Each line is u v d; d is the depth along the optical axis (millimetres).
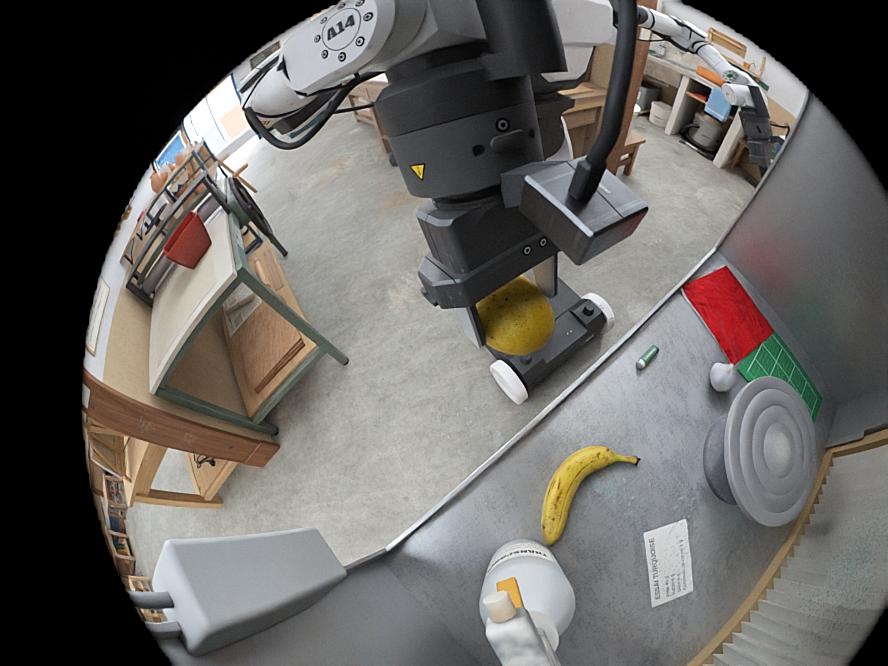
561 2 157
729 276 520
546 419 448
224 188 814
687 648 341
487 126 108
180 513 1182
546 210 113
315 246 1684
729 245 505
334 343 1476
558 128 503
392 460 1318
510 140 117
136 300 520
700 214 1752
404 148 117
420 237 1654
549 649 158
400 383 1412
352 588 280
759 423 330
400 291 1550
